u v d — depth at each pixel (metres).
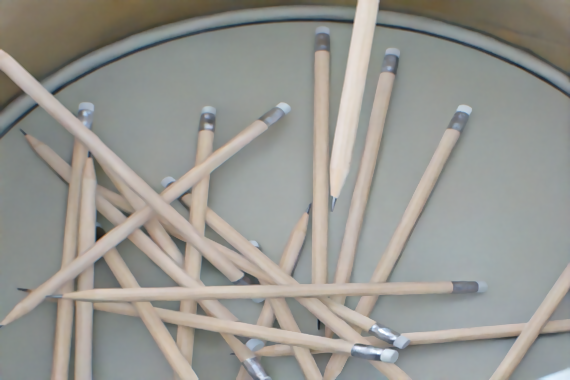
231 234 0.611
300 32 0.658
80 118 0.622
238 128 0.646
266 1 0.642
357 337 0.578
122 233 0.596
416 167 0.640
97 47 0.643
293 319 0.604
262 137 0.644
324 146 0.635
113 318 0.622
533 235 0.631
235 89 0.650
